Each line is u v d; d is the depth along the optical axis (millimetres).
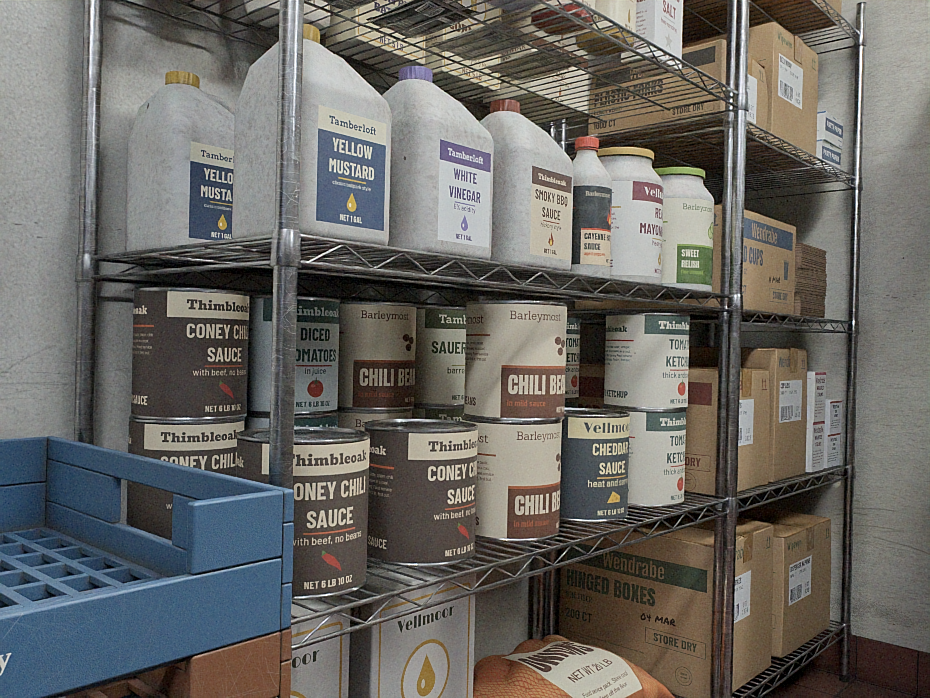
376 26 1425
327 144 920
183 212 1091
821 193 2404
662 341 1516
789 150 1932
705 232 1610
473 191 1099
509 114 1226
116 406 1215
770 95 1949
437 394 1477
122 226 1217
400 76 1111
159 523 1103
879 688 2255
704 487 1757
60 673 605
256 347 1236
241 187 968
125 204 1219
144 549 922
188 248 972
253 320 1239
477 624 1827
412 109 1057
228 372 1140
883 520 2280
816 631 2190
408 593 1256
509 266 1109
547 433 1238
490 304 1233
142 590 650
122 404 1222
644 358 1518
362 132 957
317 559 927
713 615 1698
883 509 2281
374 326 1353
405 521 1071
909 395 2241
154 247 1107
